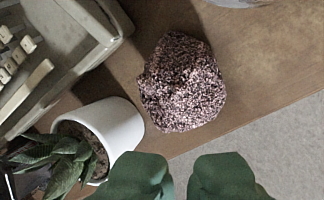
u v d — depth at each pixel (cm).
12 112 42.5
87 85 39.0
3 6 33.0
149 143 38.0
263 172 123.5
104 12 30.3
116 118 34.0
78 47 33.1
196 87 27.1
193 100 27.3
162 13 31.1
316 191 116.4
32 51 35.9
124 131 34.0
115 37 29.7
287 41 26.9
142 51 33.7
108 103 35.4
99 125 32.3
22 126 41.4
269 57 28.1
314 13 25.2
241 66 29.5
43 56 35.9
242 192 11.2
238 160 11.6
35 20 34.5
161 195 11.4
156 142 37.4
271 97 29.3
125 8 32.7
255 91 29.8
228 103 31.5
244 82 29.9
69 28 32.7
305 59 26.8
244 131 120.7
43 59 36.1
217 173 11.1
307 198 119.1
